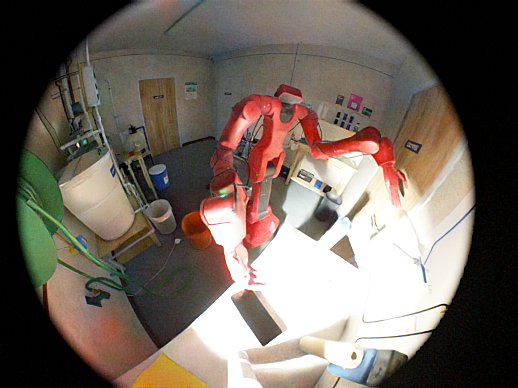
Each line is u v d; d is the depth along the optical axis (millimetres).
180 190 2097
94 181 559
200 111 3278
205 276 1186
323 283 464
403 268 232
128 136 1946
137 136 2033
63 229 185
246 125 532
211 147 3575
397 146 608
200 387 146
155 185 2001
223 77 2597
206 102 3225
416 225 263
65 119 616
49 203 157
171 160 2852
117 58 960
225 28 1046
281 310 385
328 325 324
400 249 193
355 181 1590
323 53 1167
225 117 3323
